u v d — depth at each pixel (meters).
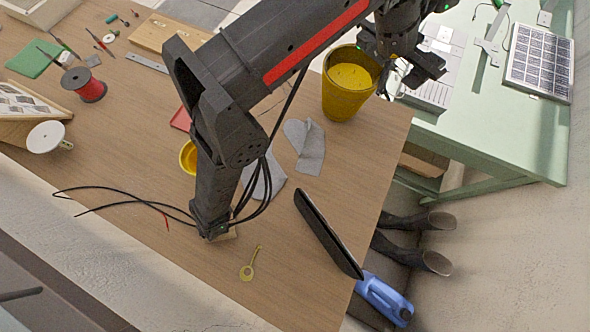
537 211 0.736
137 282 0.420
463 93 0.804
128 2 0.850
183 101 0.218
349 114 0.599
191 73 0.208
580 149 0.692
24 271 0.300
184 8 2.068
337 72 0.564
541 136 0.740
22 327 0.277
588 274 0.544
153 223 0.552
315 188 0.581
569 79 0.805
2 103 0.576
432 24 0.868
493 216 0.897
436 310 0.957
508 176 0.804
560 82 0.800
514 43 0.868
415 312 1.076
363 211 0.559
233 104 0.152
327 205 0.565
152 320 0.340
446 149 0.838
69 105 0.681
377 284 1.057
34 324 0.278
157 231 0.545
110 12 0.831
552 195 0.712
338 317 0.478
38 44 0.769
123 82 0.711
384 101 0.677
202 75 0.158
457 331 0.817
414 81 0.342
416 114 0.774
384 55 0.343
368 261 1.282
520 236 0.753
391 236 1.330
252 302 0.490
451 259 1.010
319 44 0.194
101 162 0.612
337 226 0.546
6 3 0.761
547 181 0.697
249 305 0.488
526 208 0.778
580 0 0.955
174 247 0.532
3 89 0.646
